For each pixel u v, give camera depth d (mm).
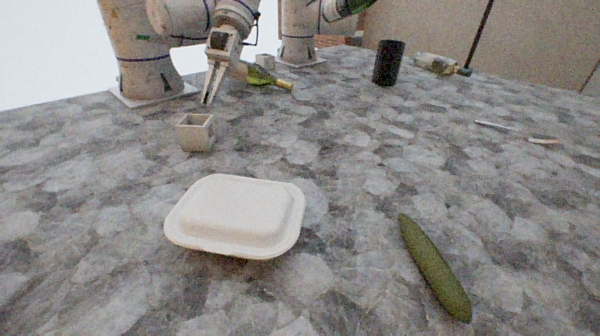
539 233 422
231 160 561
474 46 1231
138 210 429
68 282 323
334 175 532
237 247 334
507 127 725
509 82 1161
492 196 496
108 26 706
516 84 1140
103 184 479
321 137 663
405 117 789
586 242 410
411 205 466
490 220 443
